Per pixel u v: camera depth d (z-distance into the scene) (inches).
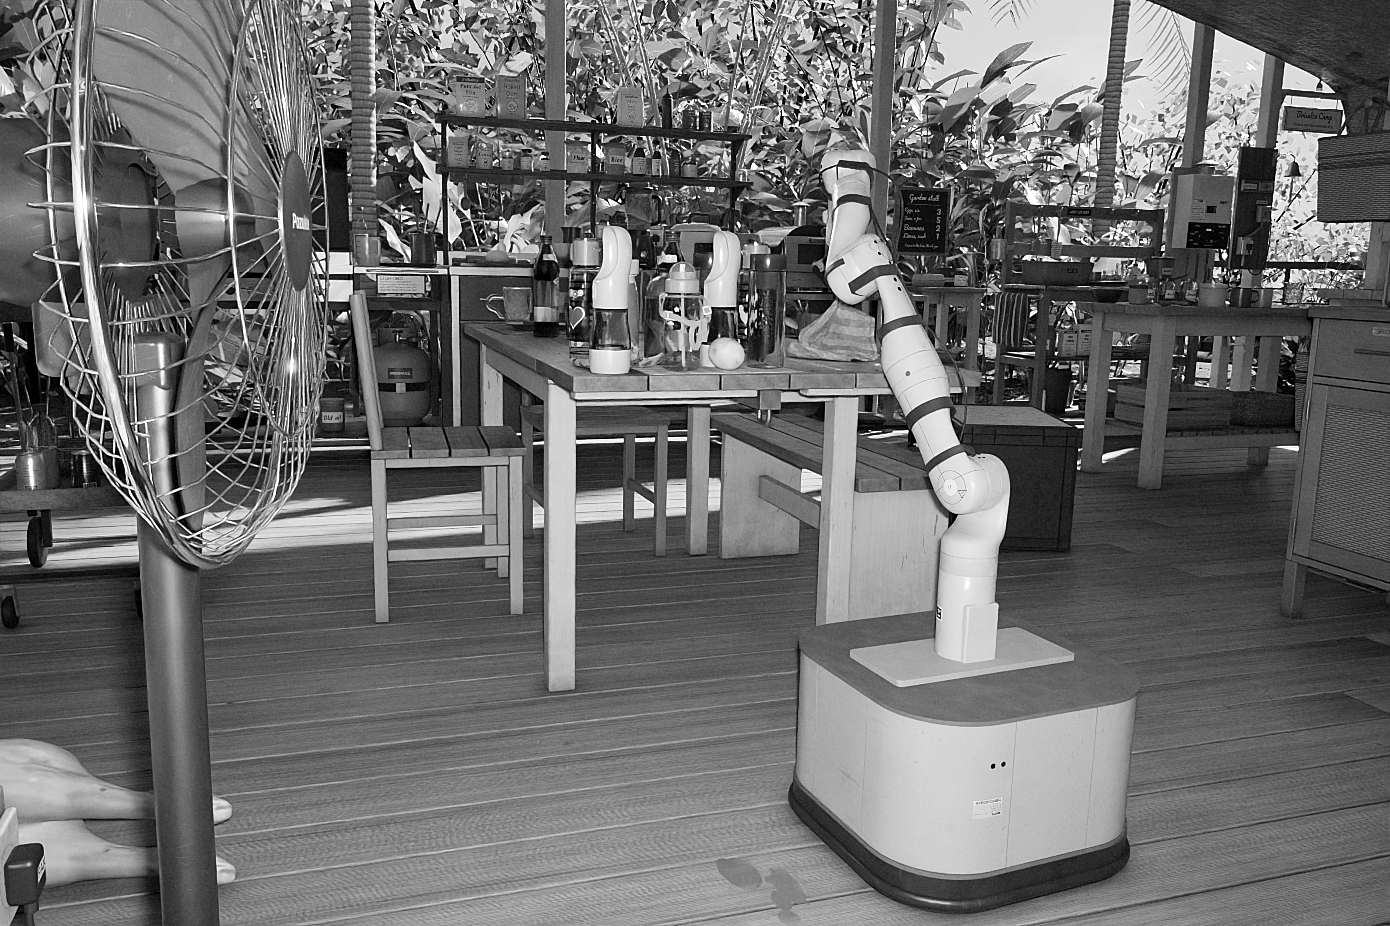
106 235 23.29
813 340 97.77
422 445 113.28
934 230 247.94
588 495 176.63
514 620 114.42
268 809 74.27
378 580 111.89
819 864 68.99
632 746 85.28
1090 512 172.89
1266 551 150.50
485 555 114.69
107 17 19.71
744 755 84.12
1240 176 274.56
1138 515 171.15
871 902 65.00
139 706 90.64
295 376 25.78
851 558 105.37
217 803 63.53
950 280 243.69
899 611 108.07
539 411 140.91
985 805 63.14
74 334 20.91
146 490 20.00
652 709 92.40
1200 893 66.75
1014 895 64.64
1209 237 268.21
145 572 25.59
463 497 172.98
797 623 115.56
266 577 127.68
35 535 127.09
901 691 66.26
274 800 75.51
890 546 106.50
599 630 111.92
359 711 90.62
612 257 77.36
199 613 26.36
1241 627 117.57
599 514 163.45
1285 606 121.65
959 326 396.76
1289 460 226.04
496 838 71.23
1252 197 276.79
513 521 114.54
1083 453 207.70
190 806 26.66
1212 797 79.06
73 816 62.73
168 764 26.33
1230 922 63.81
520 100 211.75
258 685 95.63
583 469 198.64
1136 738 88.81
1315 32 250.78
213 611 115.10
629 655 104.98
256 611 115.41
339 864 67.77
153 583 25.57
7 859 35.72
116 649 103.48
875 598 106.96
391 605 118.45
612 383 74.97
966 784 62.74
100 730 85.93
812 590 127.49
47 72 296.79
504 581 128.26
